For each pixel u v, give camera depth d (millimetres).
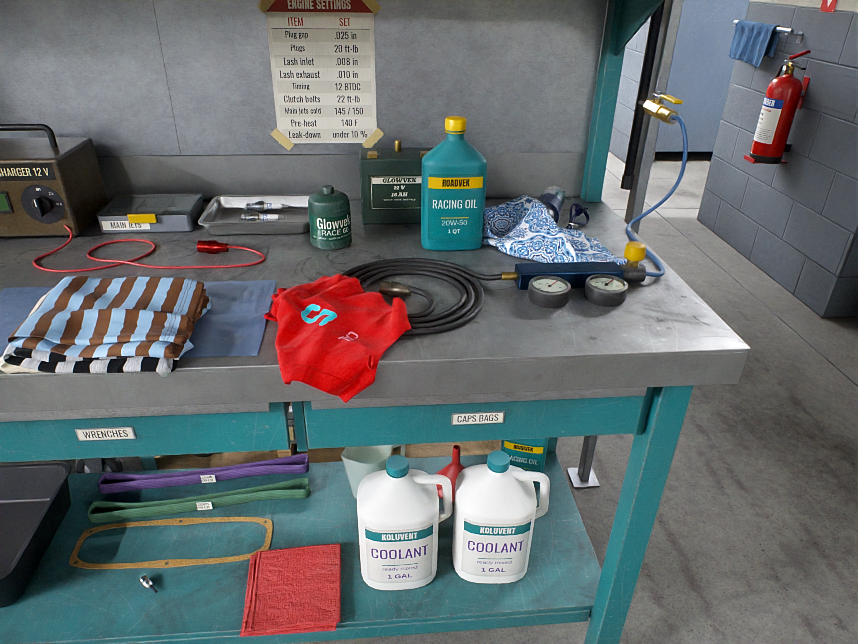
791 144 2947
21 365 741
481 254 1102
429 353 819
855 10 2526
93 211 1184
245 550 1363
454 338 853
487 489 1210
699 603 1515
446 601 1263
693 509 1781
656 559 1627
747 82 3283
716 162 3610
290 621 1197
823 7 2702
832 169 2690
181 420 874
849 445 2033
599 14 1191
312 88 1212
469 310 917
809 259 2855
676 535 1698
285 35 1160
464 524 1223
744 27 3164
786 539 1691
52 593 1259
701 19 4449
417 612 1240
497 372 827
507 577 1288
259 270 1029
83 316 790
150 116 1212
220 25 1142
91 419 860
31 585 1274
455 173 1039
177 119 1219
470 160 1034
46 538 1340
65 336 757
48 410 794
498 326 884
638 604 1511
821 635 1444
